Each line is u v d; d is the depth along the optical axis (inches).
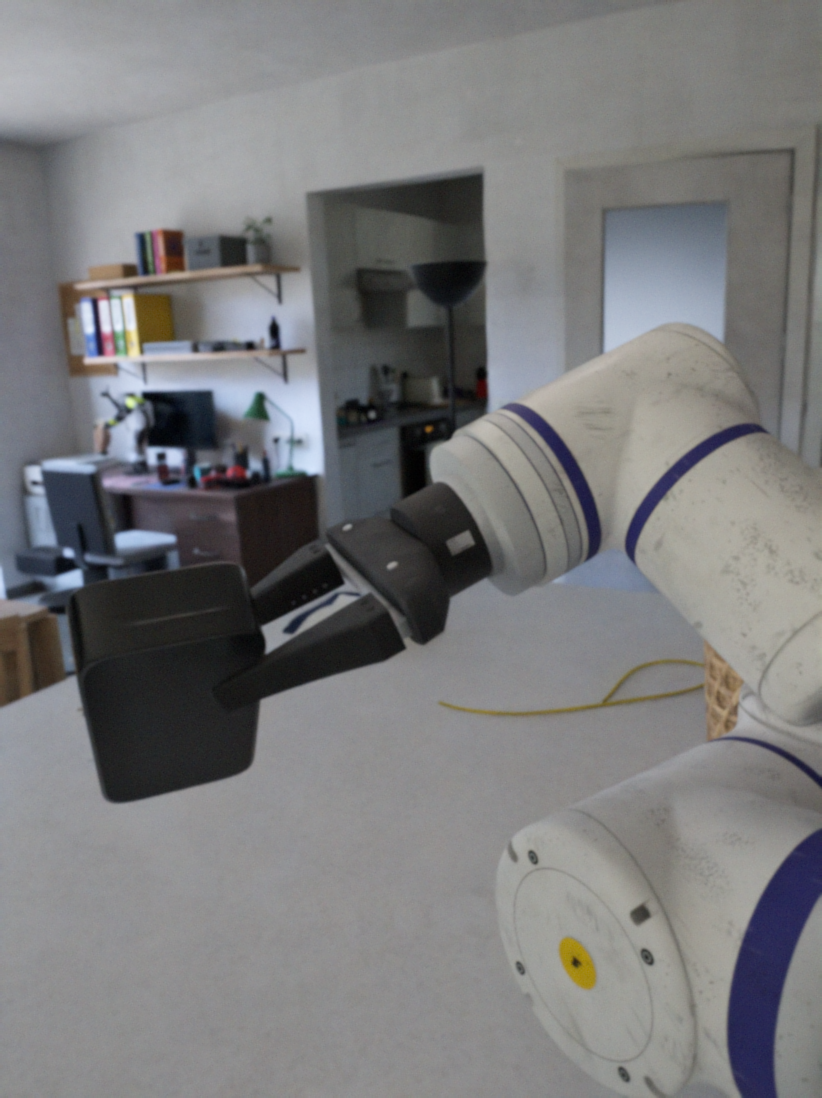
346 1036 26.46
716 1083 16.26
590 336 132.15
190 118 167.37
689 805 18.74
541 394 18.19
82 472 149.68
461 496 17.52
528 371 144.88
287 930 31.47
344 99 149.82
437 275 112.80
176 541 160.69
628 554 18.14
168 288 180.51
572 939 18.48
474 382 267.48
